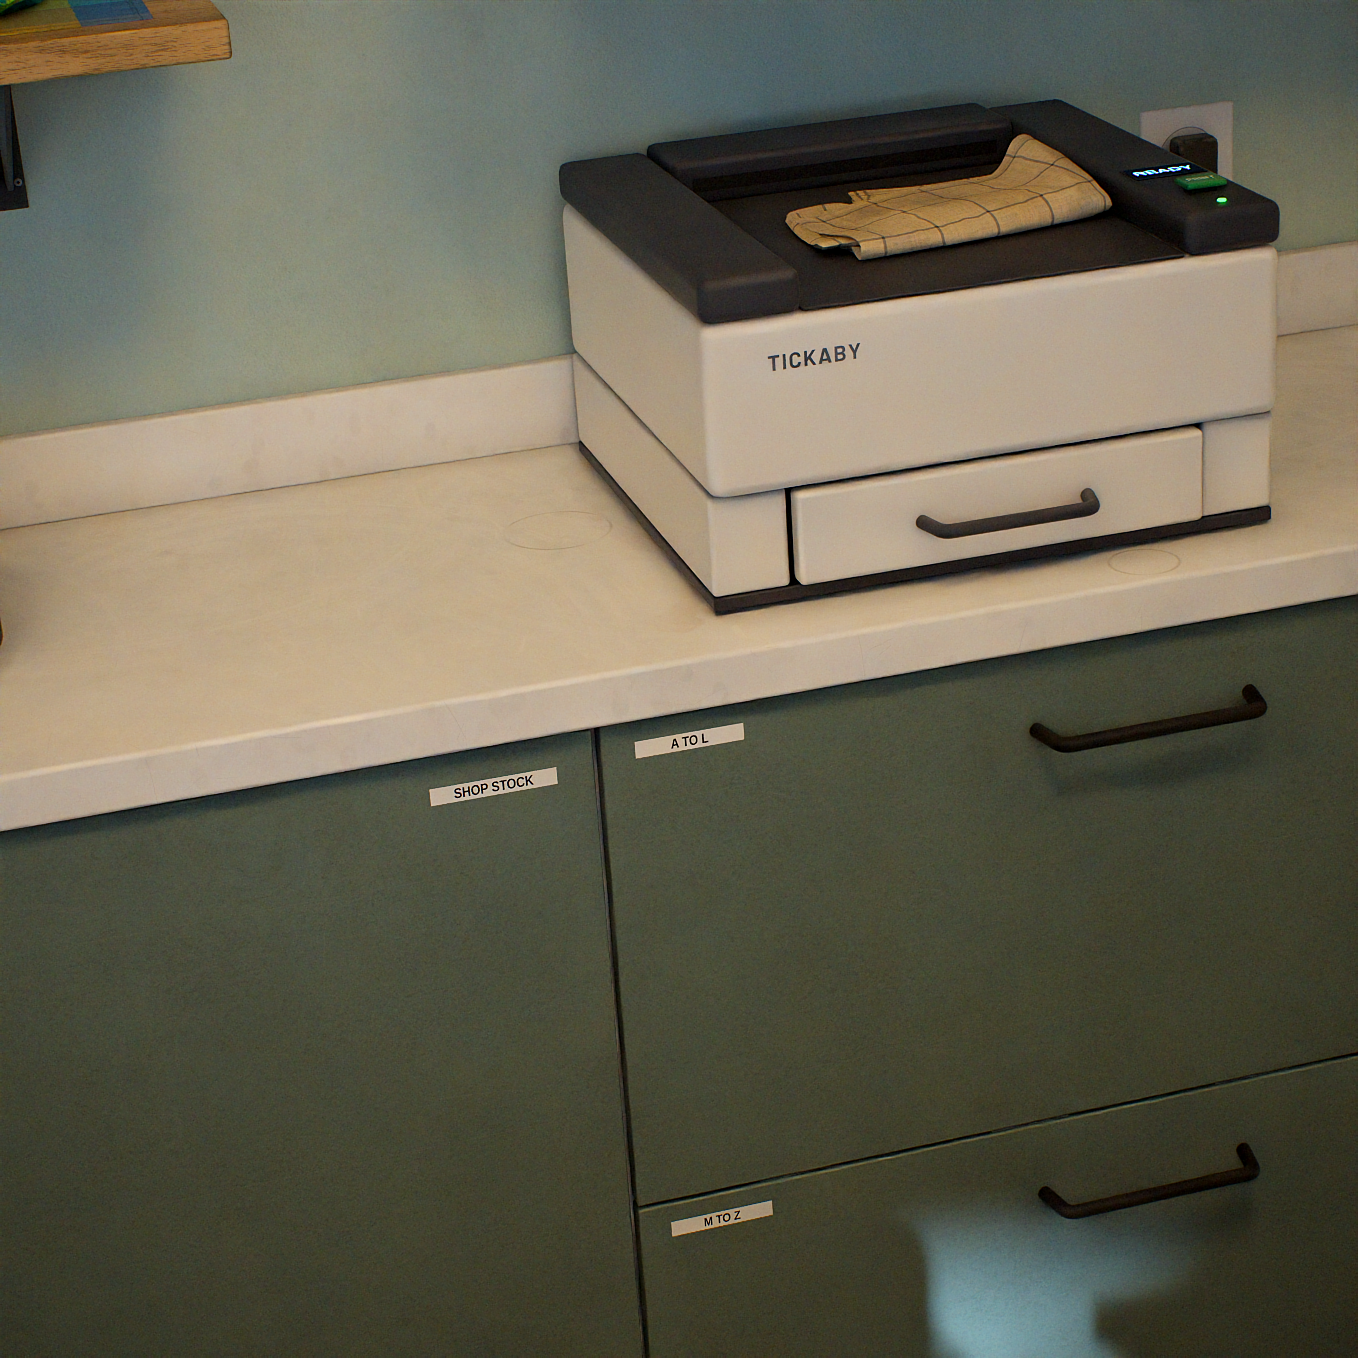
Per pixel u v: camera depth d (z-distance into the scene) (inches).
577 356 89.25
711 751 77.18
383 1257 80.00
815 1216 83.50
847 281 77.20
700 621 77.82
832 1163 83.00
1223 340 78.69
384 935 76.47
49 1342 78.08
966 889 80.93
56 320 86.89
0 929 73.43
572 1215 81.21
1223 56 94.20
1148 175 80.97
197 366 88.57
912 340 76.17
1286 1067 86.51
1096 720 80.12
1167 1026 84.51
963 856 80.52
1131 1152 85.80
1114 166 82.32
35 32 73.67
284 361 89.26
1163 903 82.92
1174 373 78.64
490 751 75.40
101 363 87.72
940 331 76.30
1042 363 77.44
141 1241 77.75
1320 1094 86.97
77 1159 76.35
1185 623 79.27
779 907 79.48
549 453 91.39
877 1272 84.82
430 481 89.66
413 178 88.32
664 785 77.16
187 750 72.58
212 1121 77.04
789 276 74.63
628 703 75.47
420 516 86.81
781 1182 82.75
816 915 79.89
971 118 88.08
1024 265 77.53
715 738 77.06
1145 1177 86.27
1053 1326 87.33
